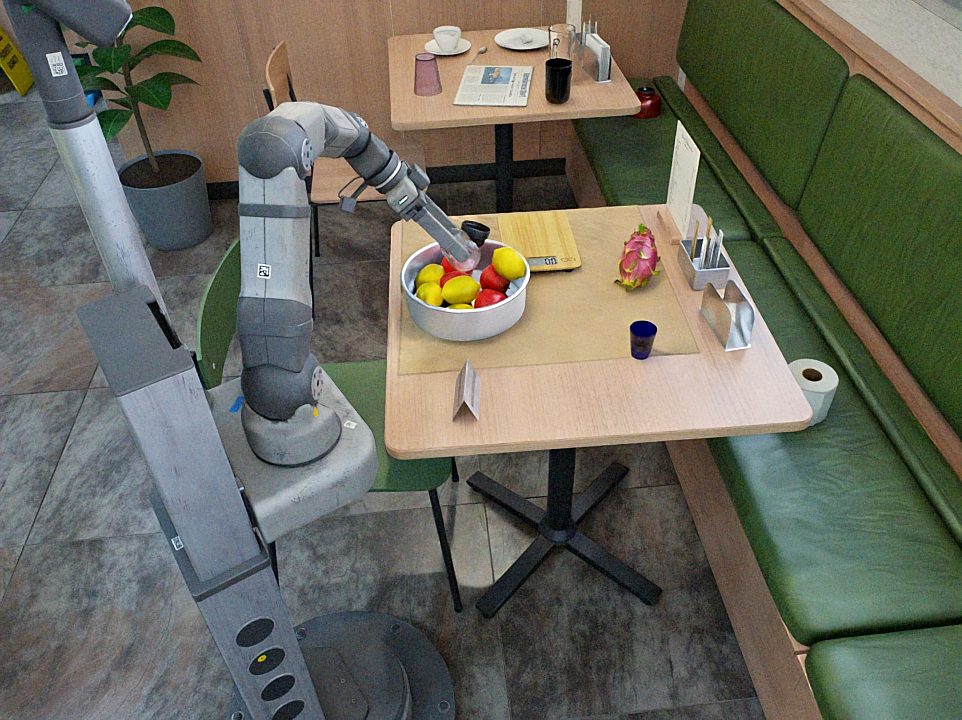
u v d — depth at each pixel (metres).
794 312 1.965
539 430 1.279
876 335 1.933
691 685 1.723
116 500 2.155
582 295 1.549
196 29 2.929
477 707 1.699
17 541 2.059
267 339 1.009
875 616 1.340
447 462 1.631
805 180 2.141
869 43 1.848
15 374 2.561
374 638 1.674
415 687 1.688
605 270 1.611
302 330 1.016
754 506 1.522
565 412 1.309
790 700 1.474
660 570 1.945
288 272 0.992
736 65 2.515
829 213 1.994
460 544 2.019
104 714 1.707
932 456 1.598
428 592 1.916
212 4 2.878
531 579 1.936
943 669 1.259
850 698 1.232
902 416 1.685
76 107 0.868
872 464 1.585
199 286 2.906
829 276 2.140
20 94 4.285
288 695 1.309
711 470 1.813
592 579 1.931
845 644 1.303
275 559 1.732
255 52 3.004
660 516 2.069
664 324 1.474
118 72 2.730
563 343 1.441
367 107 3.189
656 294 1.545
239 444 1.133
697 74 2.832
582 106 2.216
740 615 1.702
